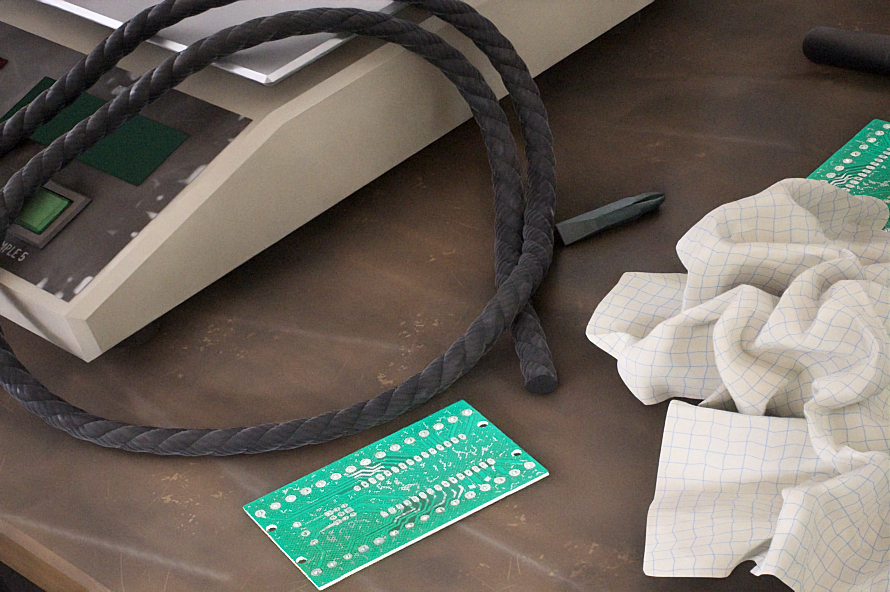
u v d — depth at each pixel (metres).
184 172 0.634
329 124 0.652
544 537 0.550
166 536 0.575
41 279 0.627
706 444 0.550
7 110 0.687
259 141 0.635
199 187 0.628
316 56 0.637
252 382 0.625
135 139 0.651
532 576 0.539
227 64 0.640
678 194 0.669
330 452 0.593
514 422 0.590
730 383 0.543
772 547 0.493
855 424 0.529
